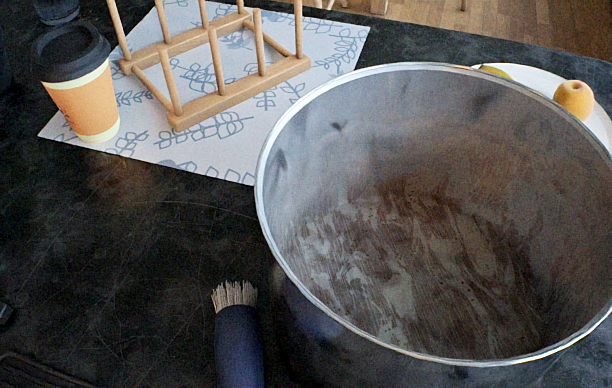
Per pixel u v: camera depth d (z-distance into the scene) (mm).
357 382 287
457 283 427
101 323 404
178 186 500
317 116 368
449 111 401
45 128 551
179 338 397
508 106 372
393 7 2420
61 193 492
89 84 469
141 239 458
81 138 528
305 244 451
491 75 365
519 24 2347
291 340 328
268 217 346
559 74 628
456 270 435
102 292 422
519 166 398
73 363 381
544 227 398
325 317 254
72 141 538
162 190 496
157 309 413
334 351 275
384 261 440
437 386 257
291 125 344
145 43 657
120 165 517
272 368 383
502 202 435
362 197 486
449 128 414
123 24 690
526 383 281
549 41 2262
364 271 433
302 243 451
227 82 605
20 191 493
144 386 372
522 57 649
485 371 240
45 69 443
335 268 435
